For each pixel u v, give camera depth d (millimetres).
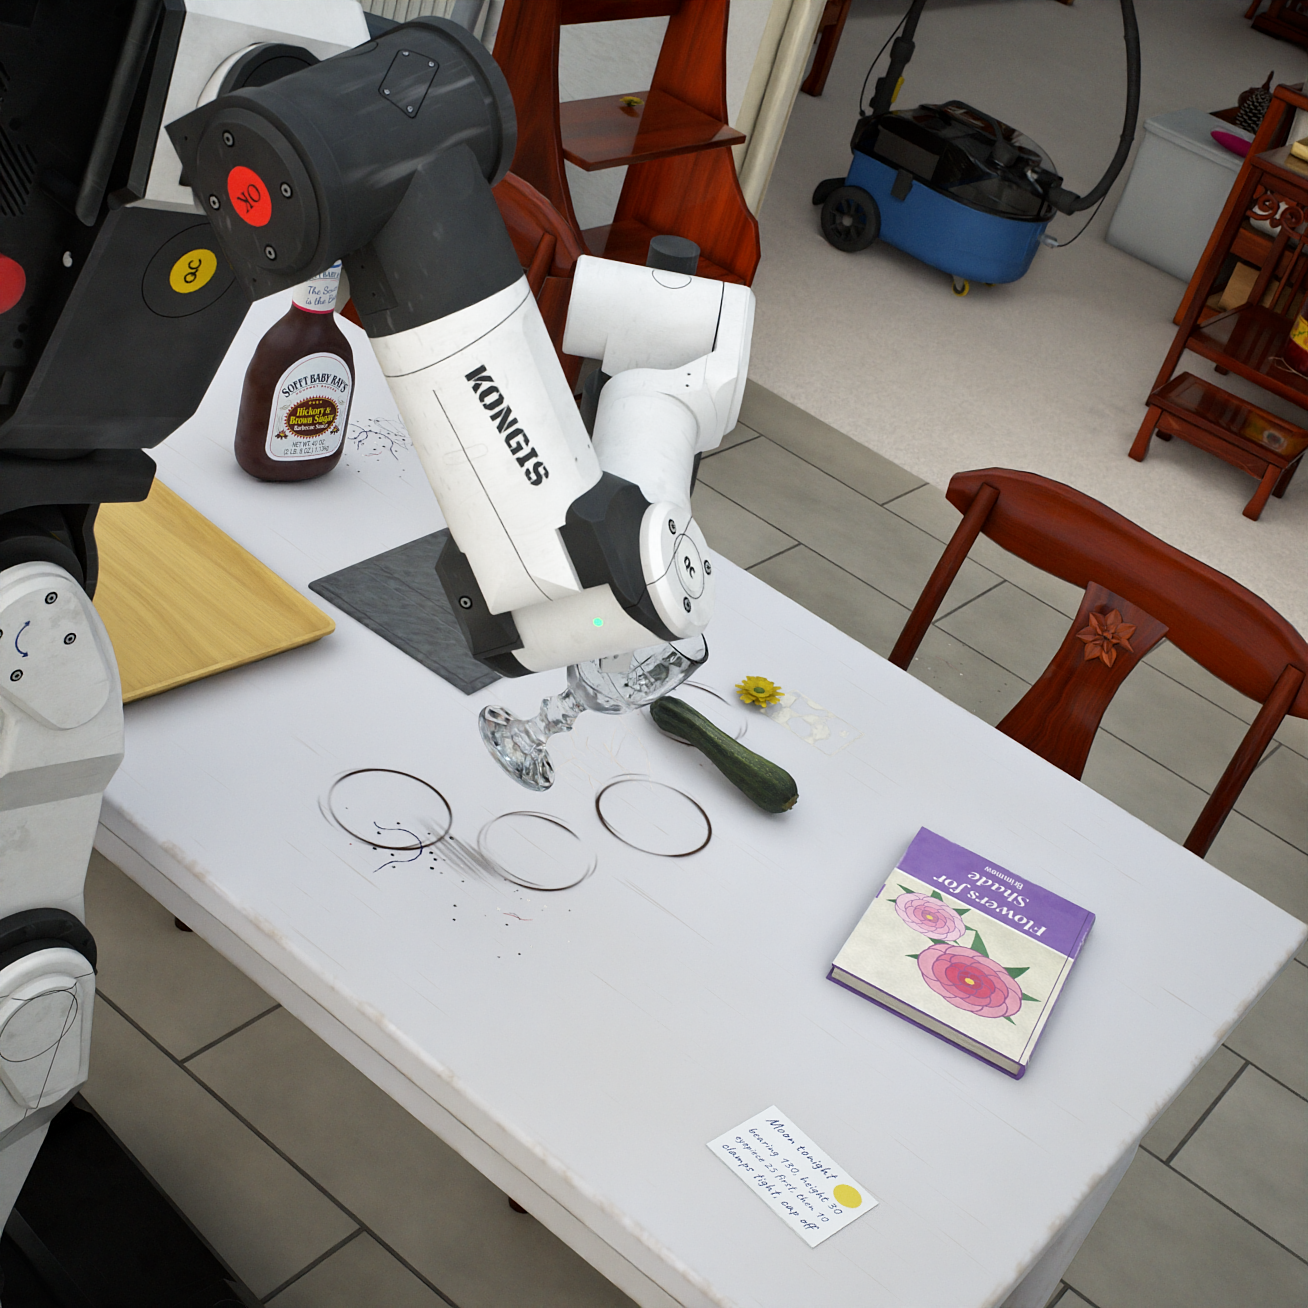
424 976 1476
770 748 1851
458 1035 1436
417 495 2059
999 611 3776
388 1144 2292
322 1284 2109
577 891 1605
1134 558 2094
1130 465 4531
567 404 1079
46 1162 1903
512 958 1519
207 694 1686
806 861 1722
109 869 2540
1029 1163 1487
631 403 1241
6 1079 1470
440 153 1017
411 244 1016
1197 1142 2677
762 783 1743
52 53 1020
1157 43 8323
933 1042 1571
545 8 3471
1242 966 1770
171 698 1668
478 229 1029
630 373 1259
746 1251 1342
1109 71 7668
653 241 1357
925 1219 1411
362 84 992
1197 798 3410
